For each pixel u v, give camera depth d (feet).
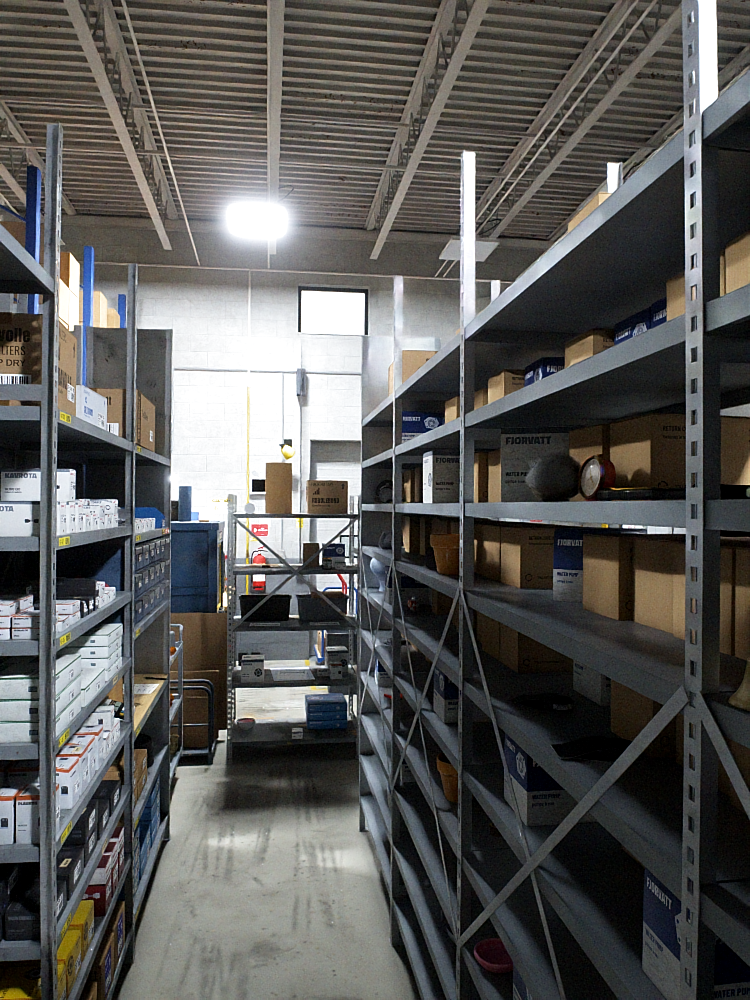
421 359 11.306
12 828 6.292
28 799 6.311
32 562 10.545
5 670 6.557
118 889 9.003
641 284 5.360
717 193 3.057
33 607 6.979
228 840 13.604
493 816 5.755
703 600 2.974
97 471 13.516
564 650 4.403
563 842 5.165
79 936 7.336
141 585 11.058
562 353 7.820
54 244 6.271
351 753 18.508
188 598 20.267
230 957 10.024
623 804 3.861
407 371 11.283
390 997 9.217
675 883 3.161
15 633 6.308
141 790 11.220
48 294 6.249
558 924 5.529
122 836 9.347
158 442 13.669
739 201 3.871
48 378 6.258
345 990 9.349
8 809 6.285
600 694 5.797
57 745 6.408
